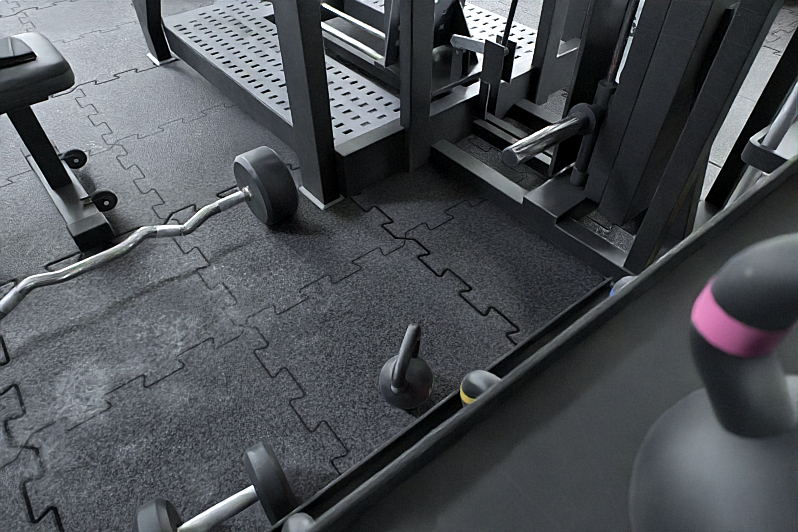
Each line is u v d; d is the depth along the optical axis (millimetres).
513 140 1693
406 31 1364
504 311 1320
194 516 989
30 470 1051
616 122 1288
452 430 297
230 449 1078
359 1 2345
